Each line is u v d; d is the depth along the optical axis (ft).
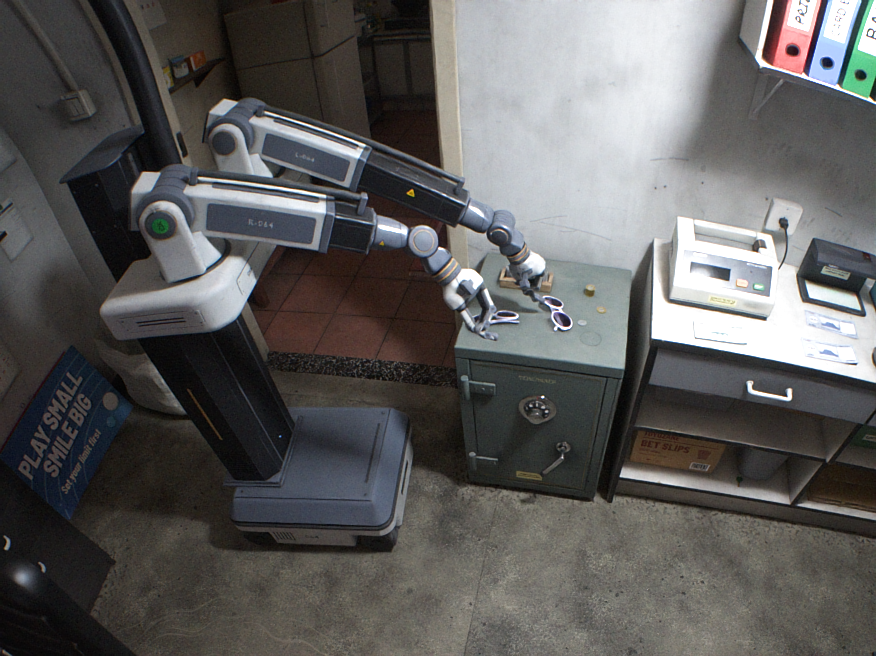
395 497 5.699
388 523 5.558
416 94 11.404
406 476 6.153
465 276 3.468
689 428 5.306
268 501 5.358
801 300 4.513
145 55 2.019
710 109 3.662
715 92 3.518
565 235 5.003
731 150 3.948
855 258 4.172
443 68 3.619
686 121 3.803
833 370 4.104
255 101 2.989
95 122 3.786
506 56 3.516
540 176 4.483
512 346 4.597
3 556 2.060
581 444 5.519
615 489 6.200
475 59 3.559
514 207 4.803
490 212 3.800
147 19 4.759
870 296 4.616
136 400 6.638
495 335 3.806
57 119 3.671
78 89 3.421
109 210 2.656
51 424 5.745
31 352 5.255
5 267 4.365
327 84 7.403
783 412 5.472
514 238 3.969
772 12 2.414
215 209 2.584
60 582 4.941
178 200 2.400
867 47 2.206
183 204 2.433
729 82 3.410
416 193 3.548
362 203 2.935
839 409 4.437
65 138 3.883
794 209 4.201
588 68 3.533
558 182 4.513
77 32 3.031
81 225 5.047
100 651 2.646
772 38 2.503
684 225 4.273
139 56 1.989
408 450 6.184
